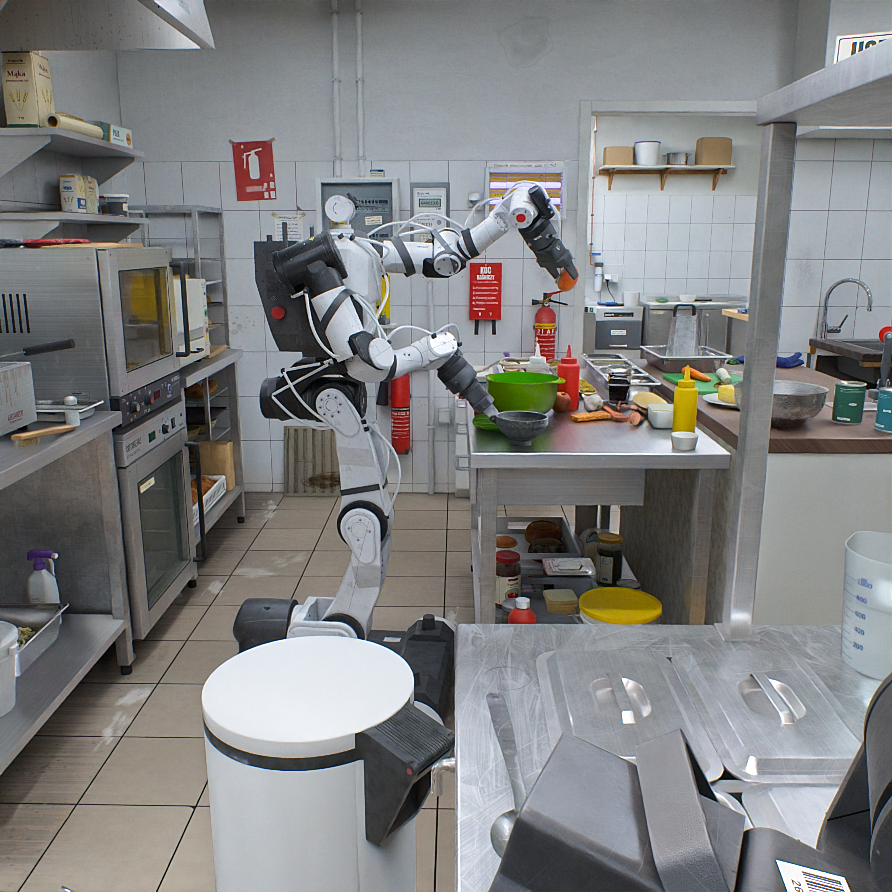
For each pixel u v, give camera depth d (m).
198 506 3.356
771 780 0.801
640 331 7.571
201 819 2.115
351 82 4.367
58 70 3.729
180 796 2.203
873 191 4.449
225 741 1.286
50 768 2.318
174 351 3.189
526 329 4.645
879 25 3.896
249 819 1.293
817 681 0.981
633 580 2.822
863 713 0.919
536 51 4.319
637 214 7.864
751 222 7.864
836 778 0.803
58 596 2.717
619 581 2.817
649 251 7.940
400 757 1.241
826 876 0.223
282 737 1.250
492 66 4.339
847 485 2.142
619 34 4.295
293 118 4.412
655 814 0.221
